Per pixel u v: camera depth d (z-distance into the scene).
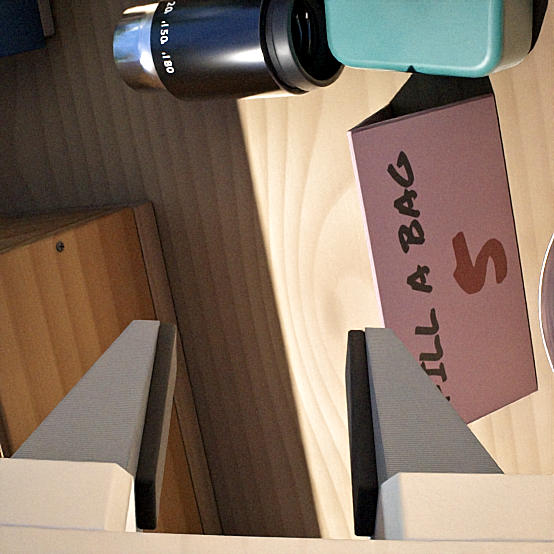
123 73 0.437
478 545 0.095
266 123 0.451
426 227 0.384
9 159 0.534
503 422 0.429
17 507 0.108
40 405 0.442
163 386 0.141
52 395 0.447
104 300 0.469
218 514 0.522
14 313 0.434
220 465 0.513
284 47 0.391
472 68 0.368
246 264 0.475
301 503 0.494
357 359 0.146
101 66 0.489
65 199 0.521
